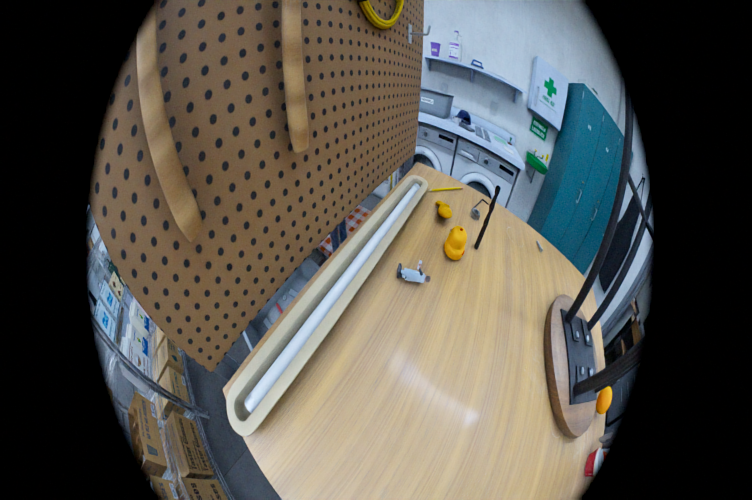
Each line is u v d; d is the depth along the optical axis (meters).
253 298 0.238
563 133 0.645
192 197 0.095
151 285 0.068
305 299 0.278
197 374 0.748
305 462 0.147
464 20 0.880
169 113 0.052
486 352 0.236
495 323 0.265
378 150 0.425
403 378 0.230
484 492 0.091
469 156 1.209
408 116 0.500
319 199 0.311
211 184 0.132
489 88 1.143
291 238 0.281
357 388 0.222
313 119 0.232
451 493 0.109
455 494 0.106
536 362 0.193
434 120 1.217
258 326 0.596
